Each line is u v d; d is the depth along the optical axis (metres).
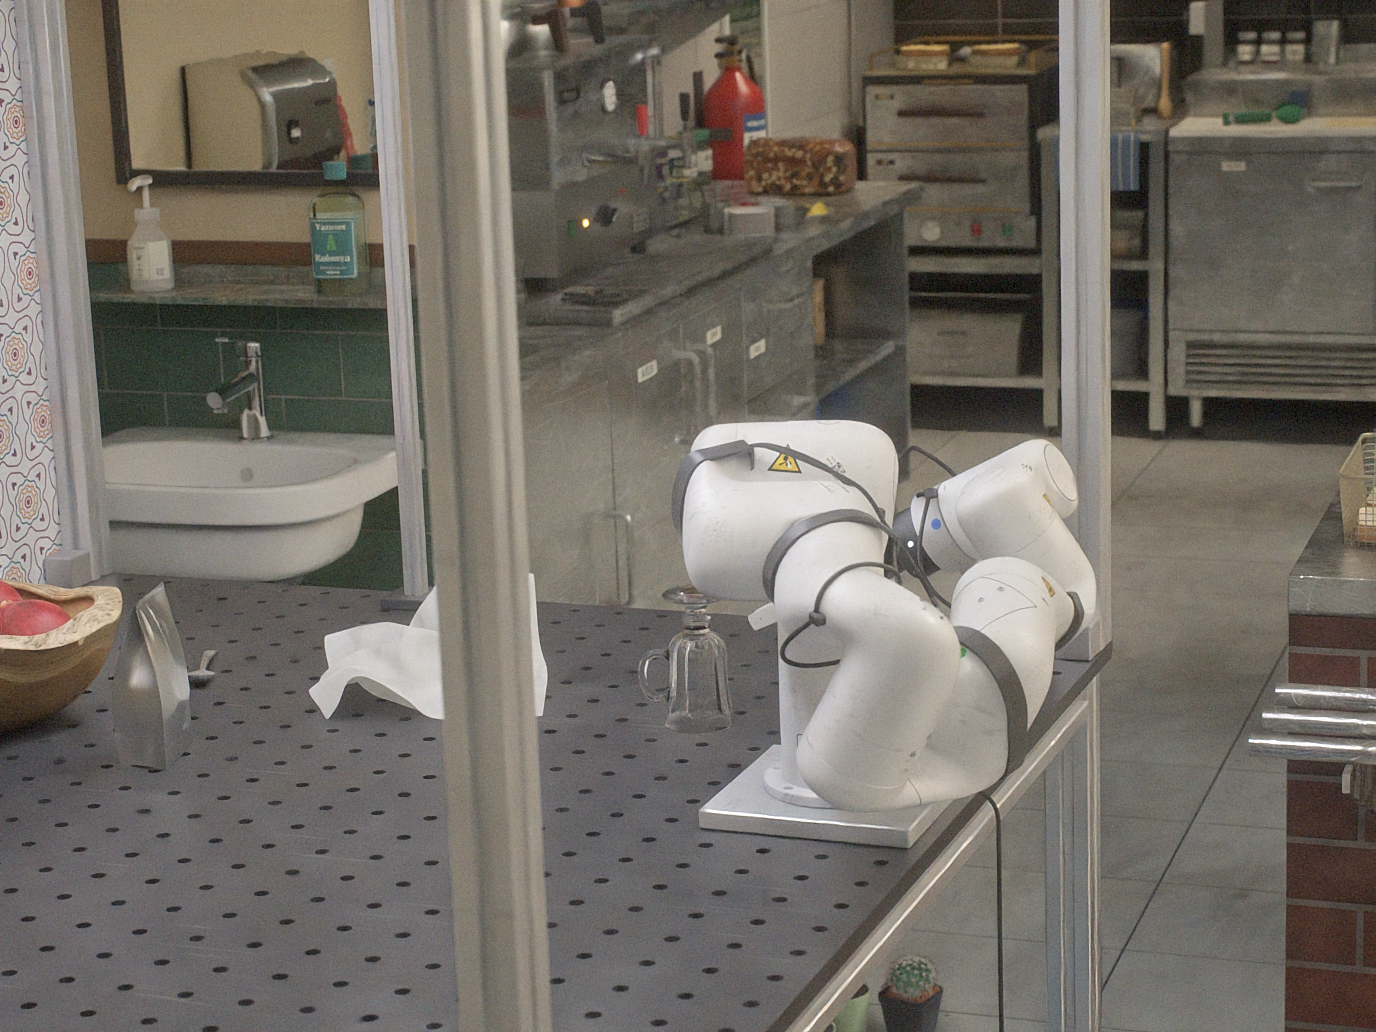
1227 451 8.016
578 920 2.281
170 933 2.287
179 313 4.479
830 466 2.412
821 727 2.207
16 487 3.291
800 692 2.465
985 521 2.477
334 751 2.720
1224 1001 4.373
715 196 6.091
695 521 2.335
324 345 4.410
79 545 3.381
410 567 3.211
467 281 1.584
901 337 6.962
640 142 5.478
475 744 1.658
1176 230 8.006
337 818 2.537
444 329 1.597
